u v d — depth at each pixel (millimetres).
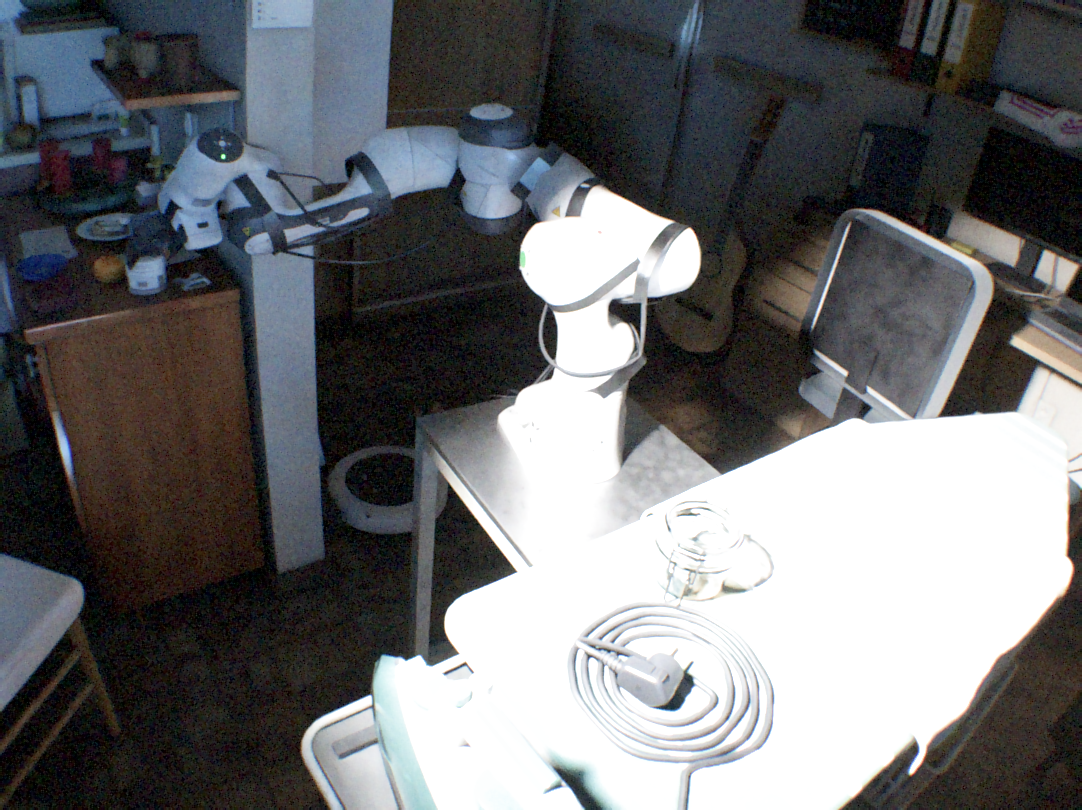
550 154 1166
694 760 594
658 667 635
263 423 1586
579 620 716
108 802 1309
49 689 1198
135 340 1357
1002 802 1515
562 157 1177
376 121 1579
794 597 768
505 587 741
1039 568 842
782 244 2485
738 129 3257
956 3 2087
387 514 2007
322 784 554
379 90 1547
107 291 1361
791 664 695
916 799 1523
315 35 1407
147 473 1505
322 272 2803
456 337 3043
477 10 2661
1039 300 2164
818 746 618
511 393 2745
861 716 648
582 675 656
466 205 1270
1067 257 2128
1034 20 2137
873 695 664
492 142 1176
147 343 1375
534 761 435
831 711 651
